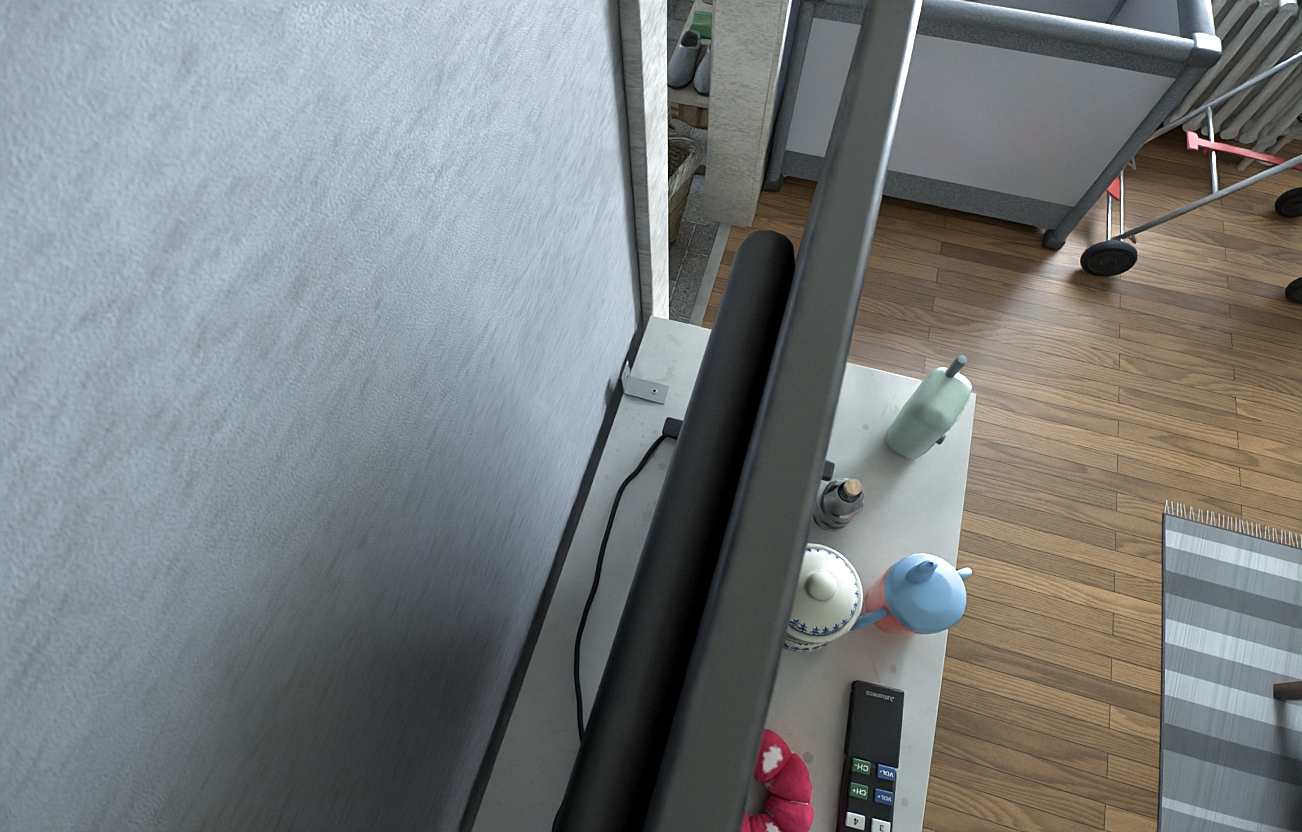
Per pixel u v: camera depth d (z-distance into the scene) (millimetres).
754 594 197
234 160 180
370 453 290
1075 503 1775
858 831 556
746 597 196
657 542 349
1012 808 1497
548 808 594
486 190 332
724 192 2097
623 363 785
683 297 2119
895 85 276
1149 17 1792
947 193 2071
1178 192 2177
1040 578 1701
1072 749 1537
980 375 1947
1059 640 1637
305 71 197
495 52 304
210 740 232
